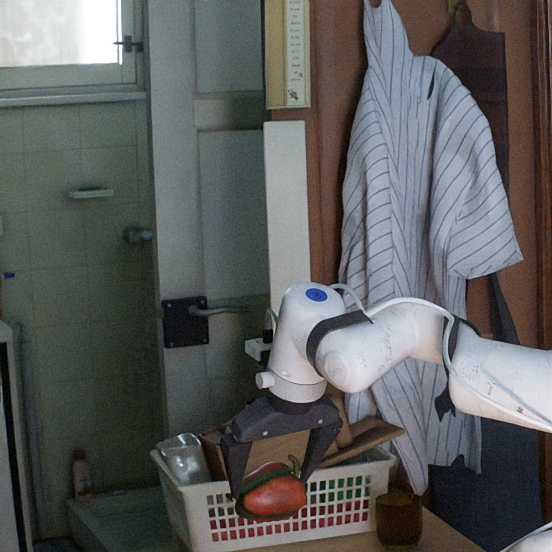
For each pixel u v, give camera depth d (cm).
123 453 464.8
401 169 251.0
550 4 263.5
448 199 246.0
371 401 251.1
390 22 248.2
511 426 263.4
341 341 149.5
